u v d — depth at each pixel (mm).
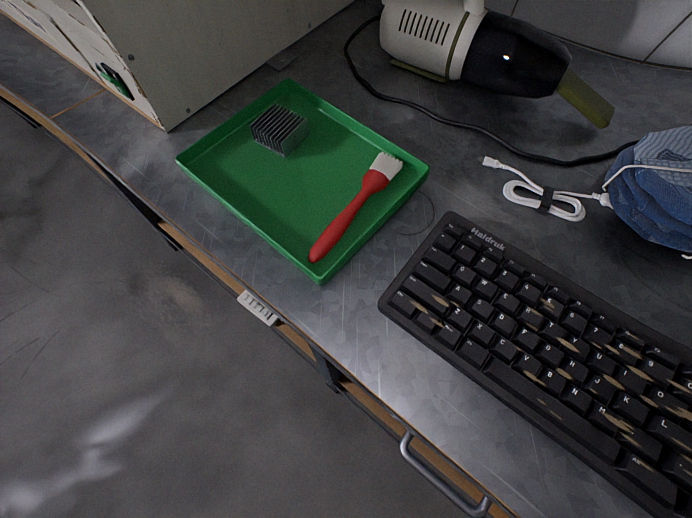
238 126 470
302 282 373
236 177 434
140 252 1299
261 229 378
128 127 479
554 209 405
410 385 326
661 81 505
